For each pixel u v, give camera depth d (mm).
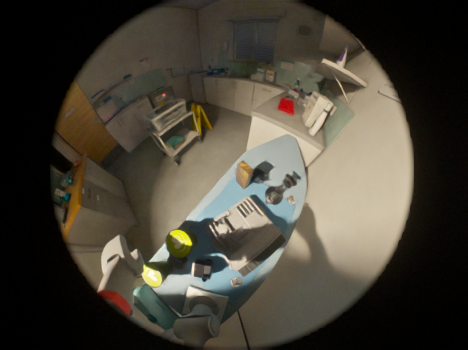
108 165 1442
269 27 766
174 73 1726
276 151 509
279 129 666
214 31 1124
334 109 484
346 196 207
